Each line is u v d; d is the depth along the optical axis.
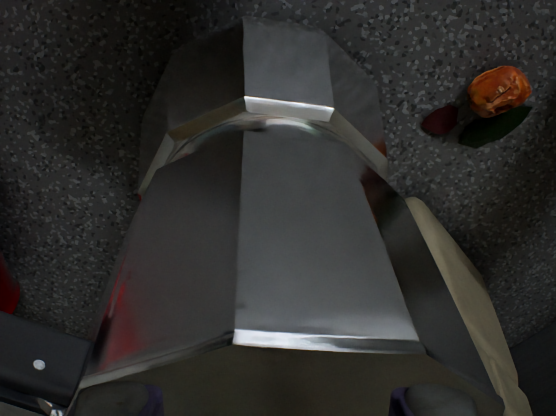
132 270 0.148
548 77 0.296
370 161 0.220
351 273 0.132
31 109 0.299
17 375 0.124
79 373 0.133
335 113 0.208
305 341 0.111
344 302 0.123
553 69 0.292
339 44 0.283
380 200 0.173
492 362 0.275
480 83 0.284
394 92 0.302
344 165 0.175
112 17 0.268
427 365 0.115
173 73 0.241
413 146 0.325
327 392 0.120
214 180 0.166
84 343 0.140
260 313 0.116
